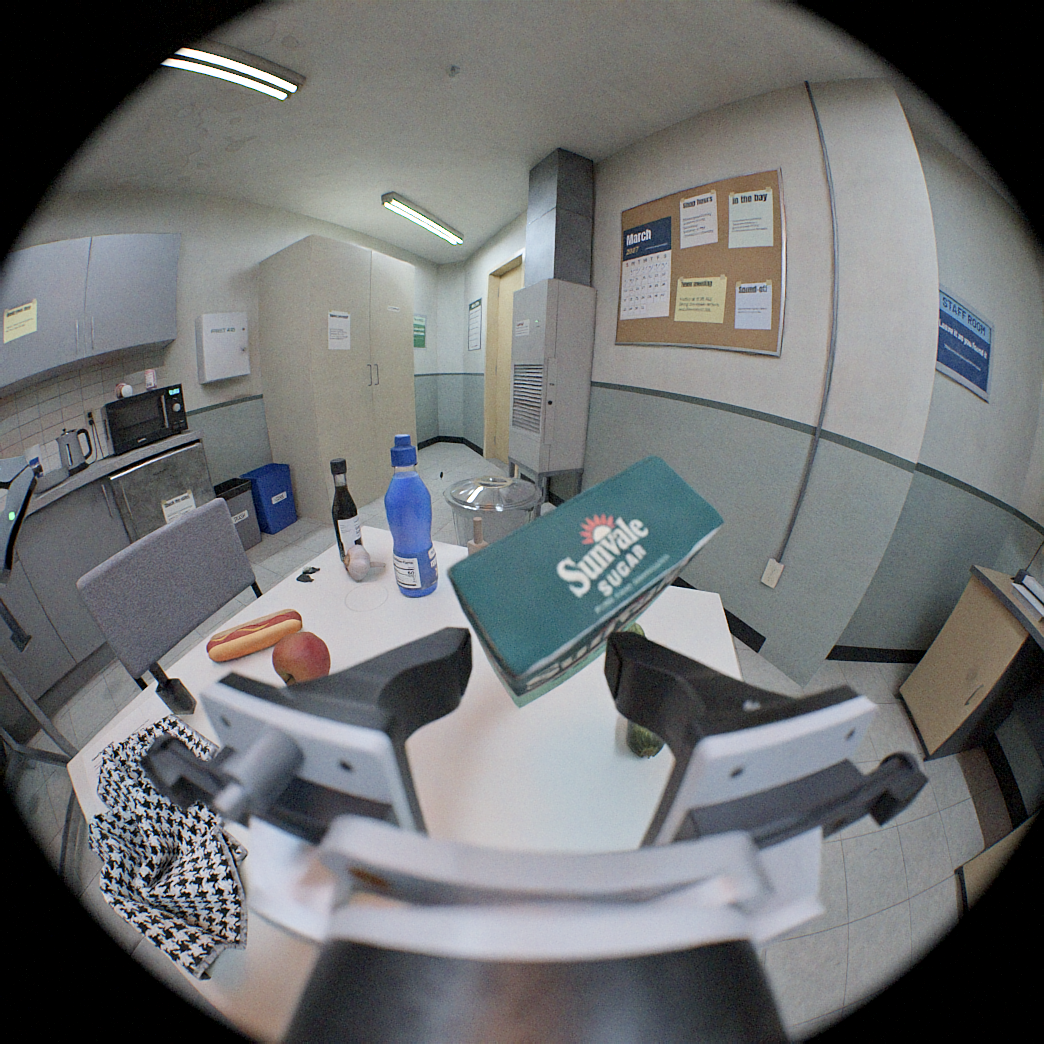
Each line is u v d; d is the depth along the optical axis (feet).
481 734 0.956
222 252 3.976
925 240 0.963
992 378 1.309
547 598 0.296
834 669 3.617
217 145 1.612
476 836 0.649
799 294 2.649
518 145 3.999
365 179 4.617
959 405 1.793
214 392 5.219
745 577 4.295
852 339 2.282
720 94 1.666
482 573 0.309
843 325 2.317
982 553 2.131
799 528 3.446
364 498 8.413
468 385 13.509
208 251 3.641
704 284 3.743
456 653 0.312
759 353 3.412
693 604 1.589
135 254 1.818
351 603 1.490
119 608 1.133
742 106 1.679
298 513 7.792
